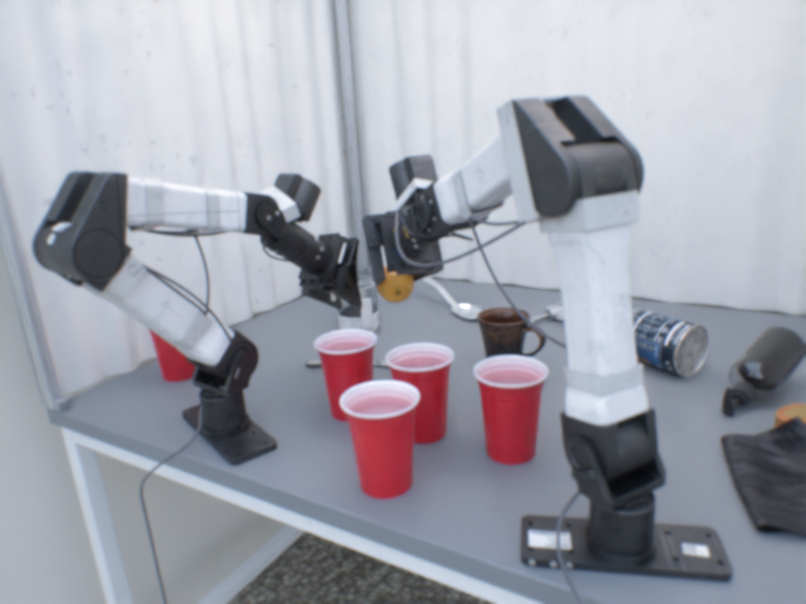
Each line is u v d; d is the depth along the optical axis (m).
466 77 1.470
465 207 0.718
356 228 1.727
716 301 1.336
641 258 1.393
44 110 0.999
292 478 0.797
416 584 1.691
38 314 0.989
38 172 0.994
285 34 1.439
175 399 1.041
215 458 0.854
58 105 1.015
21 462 1.180
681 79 1.237
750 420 0.869
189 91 1.223
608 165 0.552
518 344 1.034
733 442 0.781
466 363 1.115
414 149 1.587
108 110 1.086
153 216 0.750
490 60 1.424
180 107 1.208
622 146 0.572
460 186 0.718
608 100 1.326
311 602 1.651
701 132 1.247
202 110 1.261
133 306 0.749
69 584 1.293
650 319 1.036
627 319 0.582
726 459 0.770
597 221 0.549
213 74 1.263
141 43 1.133
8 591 1.190
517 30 1.380
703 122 1.240
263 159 1.422
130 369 1.170
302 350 1.221
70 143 1.035
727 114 1.219
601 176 0.548
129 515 1.392
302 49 1.486
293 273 1.546
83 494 1.084
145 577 1.449
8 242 0.940
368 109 1.622
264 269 1.456
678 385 0.985
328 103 1.592
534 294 1.482
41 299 1.031
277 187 0.944
